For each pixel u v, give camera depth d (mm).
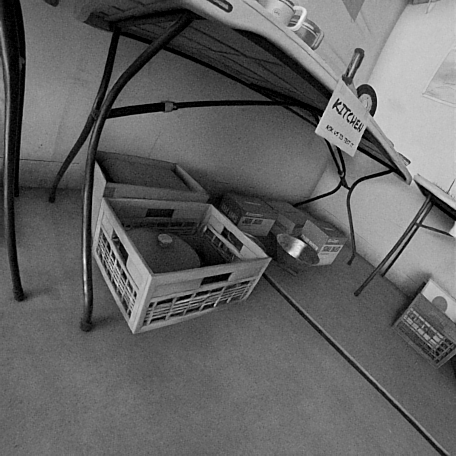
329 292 1292
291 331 914
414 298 1154
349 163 2157
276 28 339
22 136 803
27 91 727
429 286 1311
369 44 1671
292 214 1690
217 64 1069
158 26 599
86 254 554
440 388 900
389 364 930
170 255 755
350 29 1462
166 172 1097
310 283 1291
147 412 463
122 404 453
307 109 1110
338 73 1677
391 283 1846
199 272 660
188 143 1345
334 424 590
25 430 336
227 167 1609
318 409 629
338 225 2242
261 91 1291
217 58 903
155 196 930
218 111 1333
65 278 673
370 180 2027
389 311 1394
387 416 666
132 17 545
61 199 979
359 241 2103
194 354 668
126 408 449
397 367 927
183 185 1084
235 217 1367
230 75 1147
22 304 519
